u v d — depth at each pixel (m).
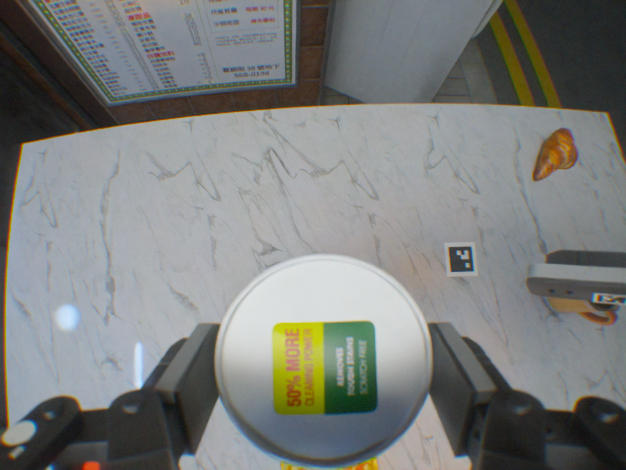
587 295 0.105
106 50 0.836
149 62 0.919
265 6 0.780
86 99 1.098
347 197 0.572
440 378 0.092
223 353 0.101
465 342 0.098
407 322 0.103
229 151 0.583
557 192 0.592
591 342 0.530
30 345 0.495
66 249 0.535
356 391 0.099
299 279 0.105
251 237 0.551
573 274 0.100
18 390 0.476
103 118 1.233
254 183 0.572
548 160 0.569
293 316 0.103
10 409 0.467
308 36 0.907
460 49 0.973
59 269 0.527
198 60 0.946
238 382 0.099
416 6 0.903
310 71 1.061
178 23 0.795
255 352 0.101
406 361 0.101
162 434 0.059
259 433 0.097
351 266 0.105
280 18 0.824
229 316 0.101
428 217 0.570
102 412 0.070
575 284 0.099
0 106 0.839
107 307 0.517
